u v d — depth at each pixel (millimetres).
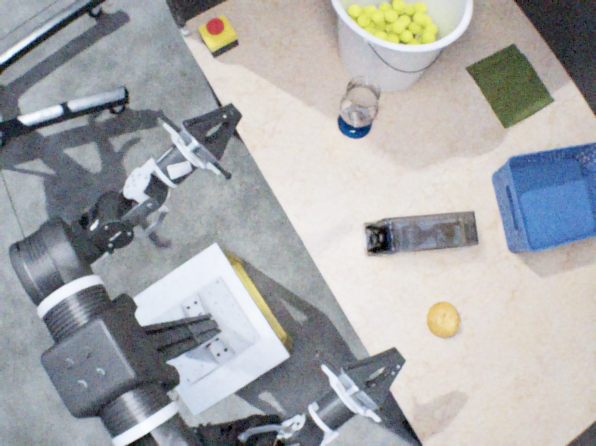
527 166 1032
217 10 1097
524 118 1048
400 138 1047
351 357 1717
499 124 1053
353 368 697
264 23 1090
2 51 1754
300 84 1066
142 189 725
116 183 1814
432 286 1000
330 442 1670
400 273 1004
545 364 972
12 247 555
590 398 957
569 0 914
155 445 532
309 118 1054
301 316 1740
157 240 1781
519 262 1006
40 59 1903
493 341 981
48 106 1867
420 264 1007
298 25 1089
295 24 1090
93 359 514
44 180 1818
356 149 1043
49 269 554
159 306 1278
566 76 1075
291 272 1763
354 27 804
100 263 1768
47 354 516
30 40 1758
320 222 1020
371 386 689
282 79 1068
